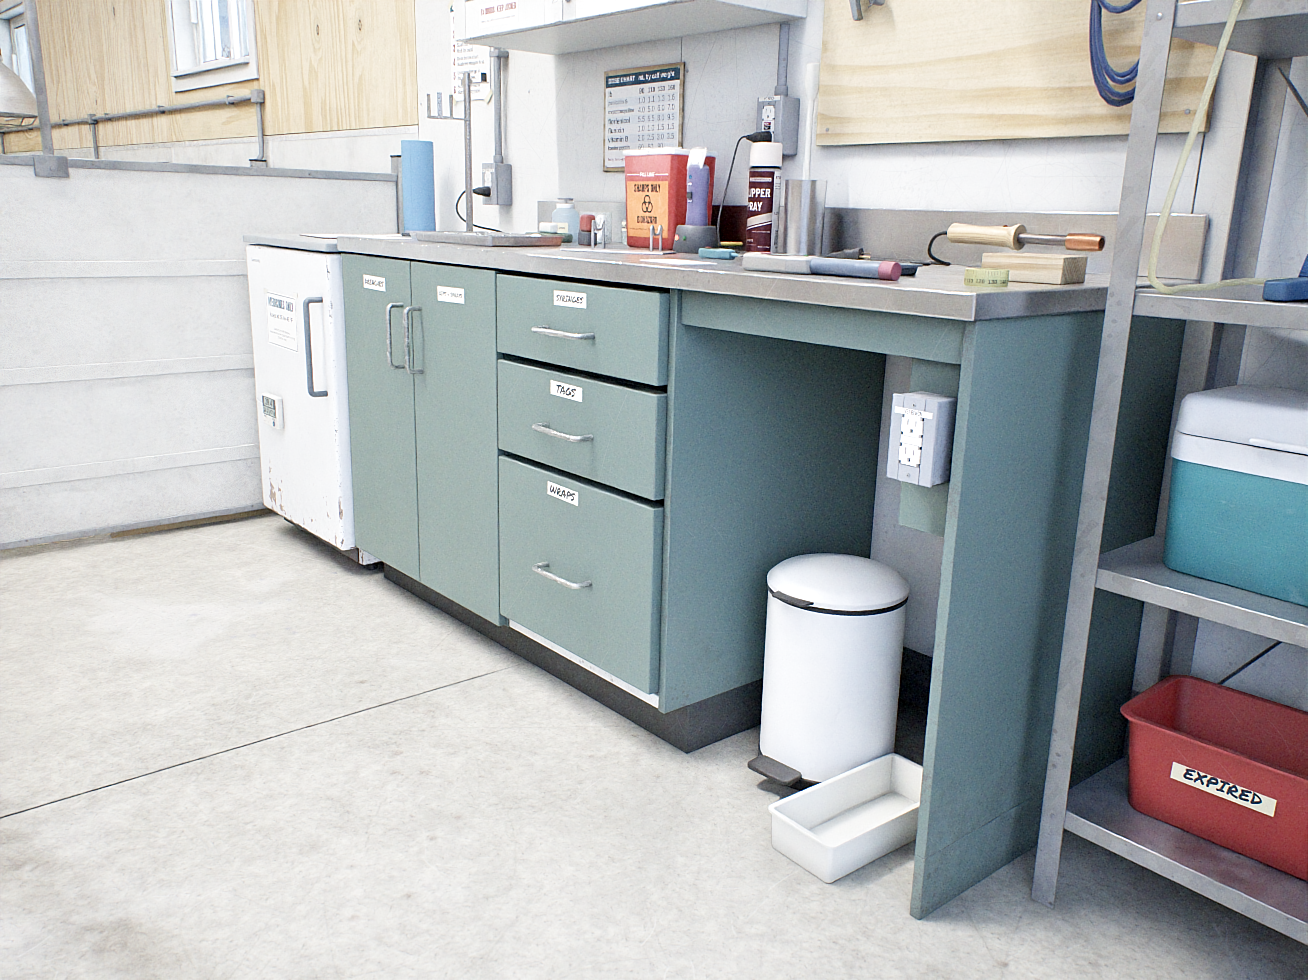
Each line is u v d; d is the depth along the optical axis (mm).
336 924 1538
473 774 1944
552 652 2344
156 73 5296
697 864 1697
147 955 1470
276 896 1596
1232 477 1398
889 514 2225
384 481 2670
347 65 3786
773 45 2307
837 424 2120
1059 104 1825
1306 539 1341
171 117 5226
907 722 2186
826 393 2080
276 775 1926
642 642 1956
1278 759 1595
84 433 3071
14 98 3217
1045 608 1631
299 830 1762
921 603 2195
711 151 2383
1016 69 1875
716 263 1850
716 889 1636
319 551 3143
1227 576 1424
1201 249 1692
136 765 1950
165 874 1643
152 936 1507
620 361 1890
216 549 3138
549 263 2003
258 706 2183
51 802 1836
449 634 2566
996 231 1798
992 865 1689
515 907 1583
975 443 1417
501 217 3191
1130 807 1593
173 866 1662
